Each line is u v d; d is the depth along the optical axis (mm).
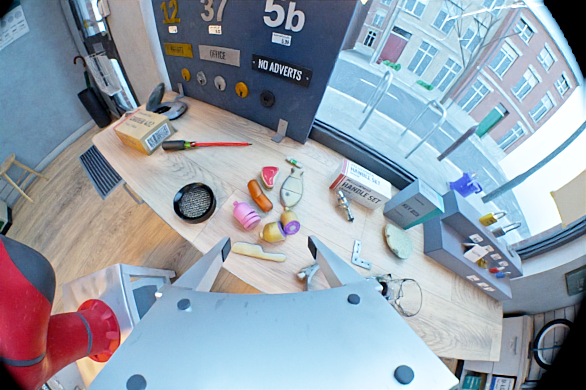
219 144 438
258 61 344
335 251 333
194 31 329
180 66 462
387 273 317
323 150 512
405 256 321
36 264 83
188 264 788
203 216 305
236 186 384
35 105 497
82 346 133
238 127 508
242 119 536
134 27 336
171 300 54
